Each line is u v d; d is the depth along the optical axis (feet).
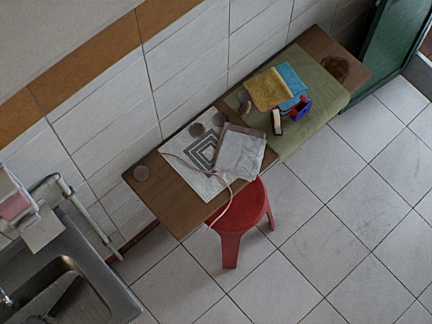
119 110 5.045
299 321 7.990
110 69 4.424
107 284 5.452
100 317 5.736
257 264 8.341
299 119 6.379
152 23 4.362
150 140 6.038
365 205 8.691
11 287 5.429
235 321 7.999
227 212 7.154
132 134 5.608
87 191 5.834
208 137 6.298
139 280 8.254
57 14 3.500
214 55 5.602
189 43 5.044
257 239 8.497
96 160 5.451
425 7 7.578
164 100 5.562
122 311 5.343
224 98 6.497
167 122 6.008
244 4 5.224
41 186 4.899
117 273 8.304
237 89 6.543
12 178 4.178
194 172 6.131
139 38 4.389
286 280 8.236
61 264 5.745
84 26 3.805
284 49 6.769
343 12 7.417
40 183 4.958
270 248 8.438
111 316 5.728
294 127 6.339
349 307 8.051
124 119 5.244
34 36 3.494
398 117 9.312
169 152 6.230
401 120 9.289
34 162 4.614
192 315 8.040
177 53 5.026
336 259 8.352
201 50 5.317
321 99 6.484
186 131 6.331
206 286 8.214
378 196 8.748
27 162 4.530
